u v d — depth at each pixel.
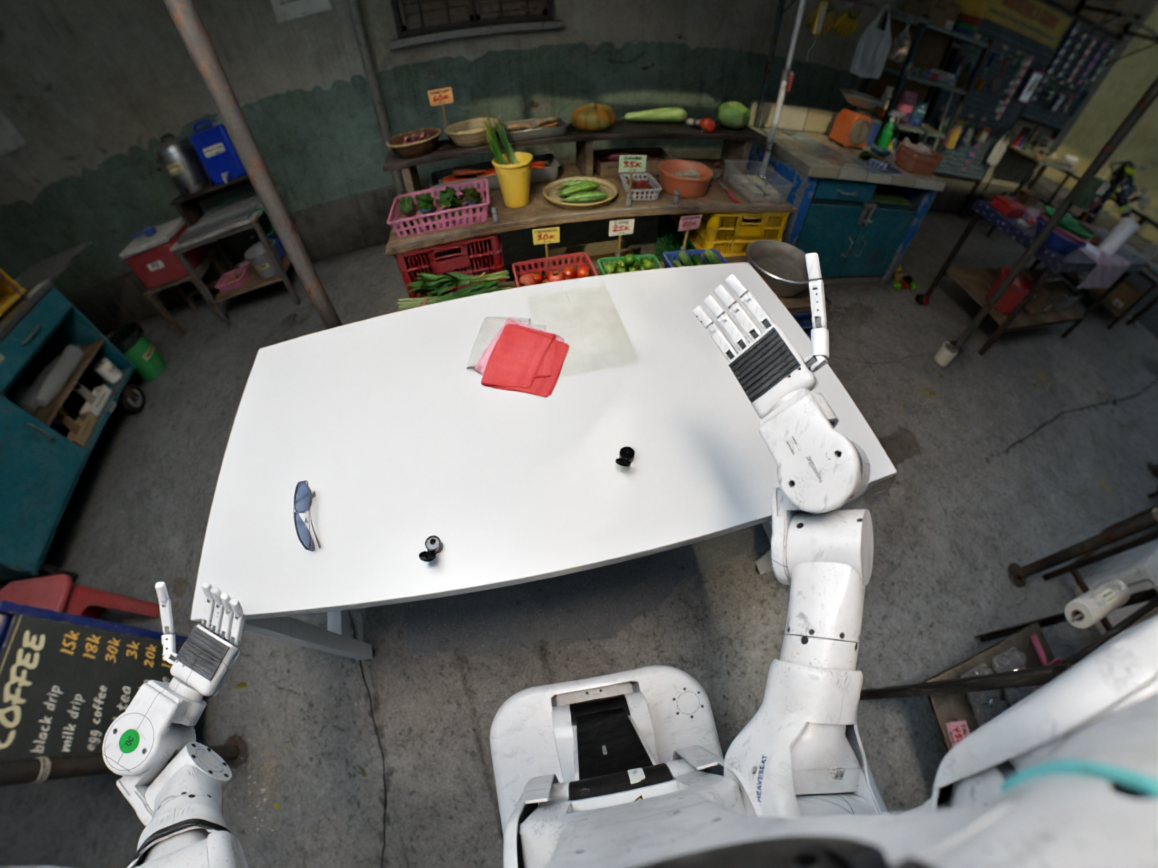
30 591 0.821
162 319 2.344
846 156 1.773
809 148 1.783
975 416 1.760
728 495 0.735
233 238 2.207
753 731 0.315
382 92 1.845
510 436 0.810
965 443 1.661
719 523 0.705
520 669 1.199
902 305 2.283
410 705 1.115
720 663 1.198
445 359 0.931
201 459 1.628
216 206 1.996
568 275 1.519
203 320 2.283
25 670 0.560
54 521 1.157
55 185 1.461
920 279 2.493
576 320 0.999
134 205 1.759
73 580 1.212
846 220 1.929
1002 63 2.033
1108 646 0.103
